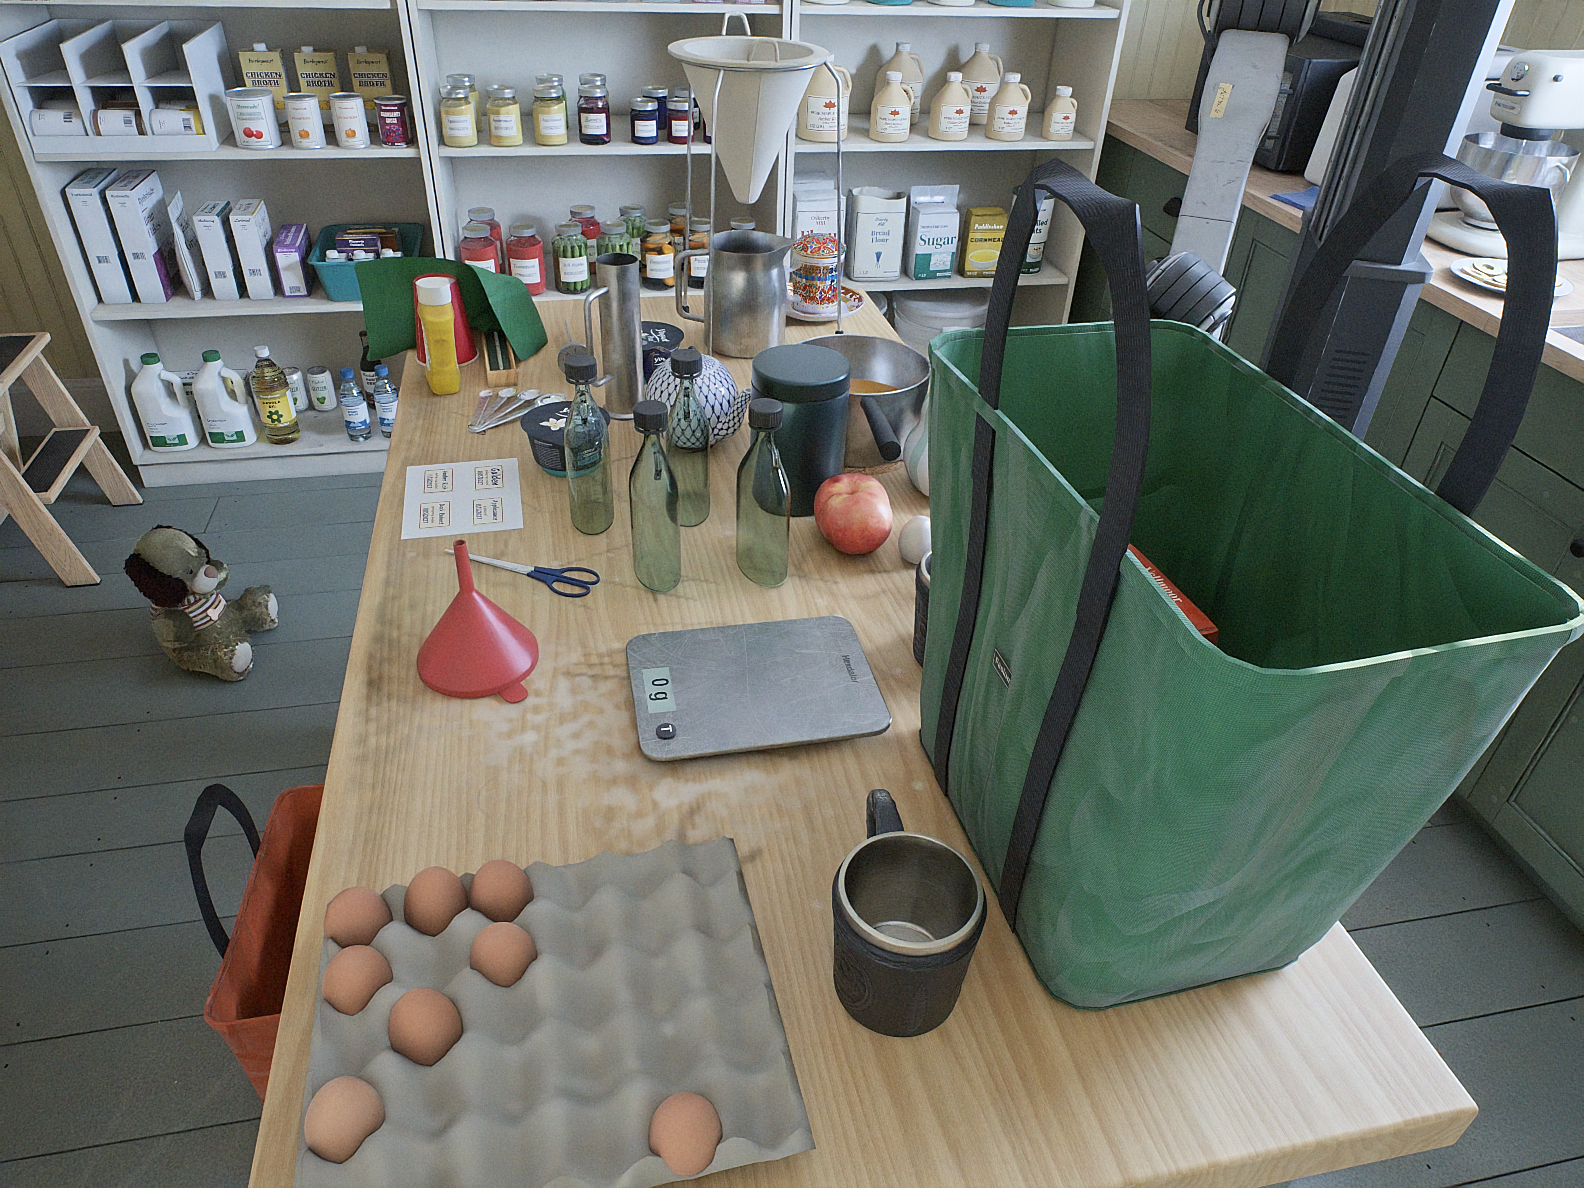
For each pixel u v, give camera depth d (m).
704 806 0.863
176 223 2.660
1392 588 0.651
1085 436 0.857
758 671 0.976
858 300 1.768
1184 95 3.314
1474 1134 1.595
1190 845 0.569
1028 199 0.590
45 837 1.949
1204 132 1.286
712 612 1.077
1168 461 0.861
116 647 2.392
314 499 2.938
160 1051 1.623
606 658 1.011
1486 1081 1.665
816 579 1.131
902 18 2.994
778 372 1.155
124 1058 1.612
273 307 2.742
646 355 1.360
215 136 2.533
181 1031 1.651
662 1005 0.709
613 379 1.387
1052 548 0.638
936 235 3.018
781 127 1.428
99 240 2.626
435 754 0.900
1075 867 0.657
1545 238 0.551
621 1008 0.669
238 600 2.425
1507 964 1.843
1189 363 0.824
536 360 1.562
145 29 2.644
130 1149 1.503
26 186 2.812
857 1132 0.651
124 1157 1.494
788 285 1.803
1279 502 0.739
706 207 3.182
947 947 0.647
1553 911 1.940
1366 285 1.326
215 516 2.849
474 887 0.729
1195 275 0.978
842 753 0.919
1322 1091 0.684
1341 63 2.435
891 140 2.830
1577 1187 1.536
